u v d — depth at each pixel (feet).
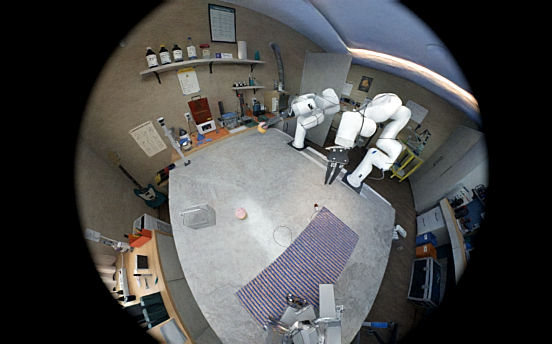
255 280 0.988
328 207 1.873
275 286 0.956
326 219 1.688
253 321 0.604
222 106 3.733
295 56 4.338
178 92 2.300
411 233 3.190
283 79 4.732
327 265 1.158
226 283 0.903
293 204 1.883
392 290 1.656
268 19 2.112
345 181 2.276
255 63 3.238
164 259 1.230
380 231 1.482
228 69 3.000
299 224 1.625
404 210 4.278
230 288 0.868
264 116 4.553
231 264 1.097
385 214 1.743
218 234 1.363
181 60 1.548
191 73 2.203
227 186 2.023
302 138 2.898
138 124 1.739
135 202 2.109
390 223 1.579
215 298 0.728
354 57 4.597
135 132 1.756
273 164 2.600
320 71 4.858
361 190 2.217
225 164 2.469
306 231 1.533
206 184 1.991
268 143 3.285
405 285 1.587
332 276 1.039
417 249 2.433
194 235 1.262
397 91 4.638
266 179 2.248
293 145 3.144
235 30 1.934
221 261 1.098
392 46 1.998
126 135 1.516
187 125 3.281
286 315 0.647
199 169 2.271
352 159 7.497
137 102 1.389
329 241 1.416
